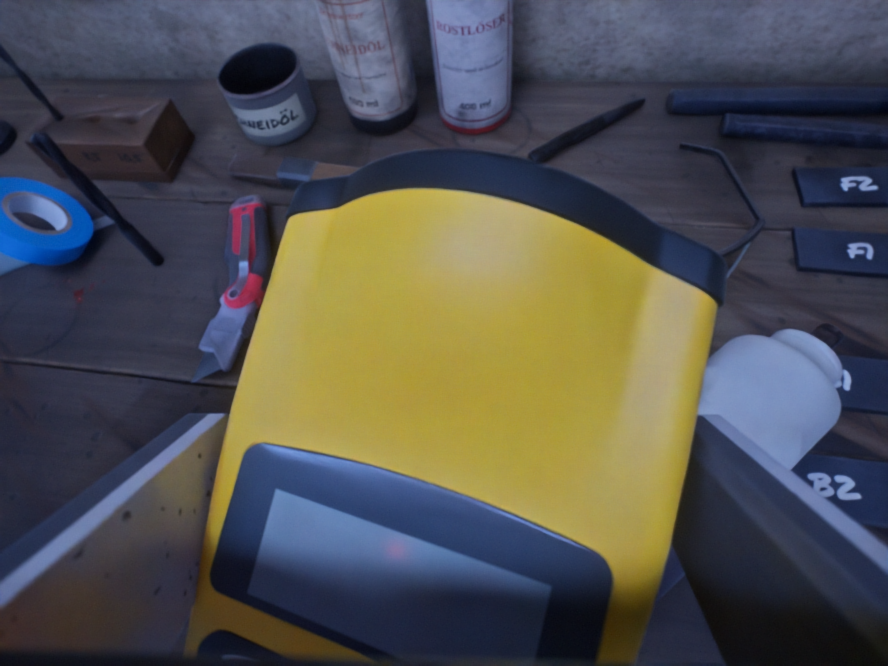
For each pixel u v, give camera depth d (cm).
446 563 7.3
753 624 6.4
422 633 7.3
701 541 7.7
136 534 6.8
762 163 41.5
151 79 56.3
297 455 8.1
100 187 48.9
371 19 38.7
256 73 49.4
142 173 47.4
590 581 6.9
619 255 7.1
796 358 26.2
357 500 7.8
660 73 48.1
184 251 43.8
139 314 41.2
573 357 7.0
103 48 55.5
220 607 8.1
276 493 8.1
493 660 7.0
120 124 45.6
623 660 6.8
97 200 36.9
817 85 44.9
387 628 7.4
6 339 41.5
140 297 42.0
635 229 7.2
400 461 7.8
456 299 7.0
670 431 7.0
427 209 7.2
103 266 44.1
